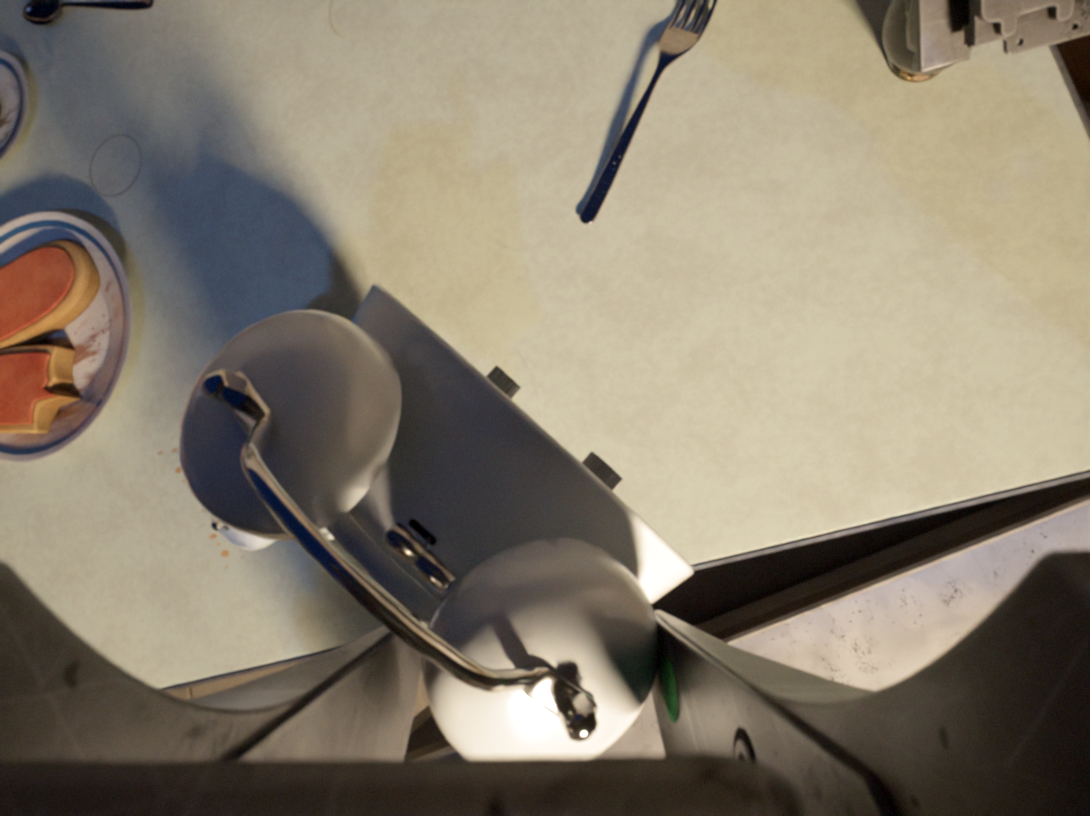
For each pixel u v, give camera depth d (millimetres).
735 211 429
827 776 61
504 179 471
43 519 540
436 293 475
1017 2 252
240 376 122
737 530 408
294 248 508
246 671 480
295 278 505
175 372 523
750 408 414
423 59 497
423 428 136
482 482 133
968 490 380
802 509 401
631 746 431
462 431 133
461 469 133
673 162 442
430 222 482
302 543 90
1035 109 392
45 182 578
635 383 433
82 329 545
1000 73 399
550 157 464
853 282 407
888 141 410
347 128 507
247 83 535
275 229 514
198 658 491
